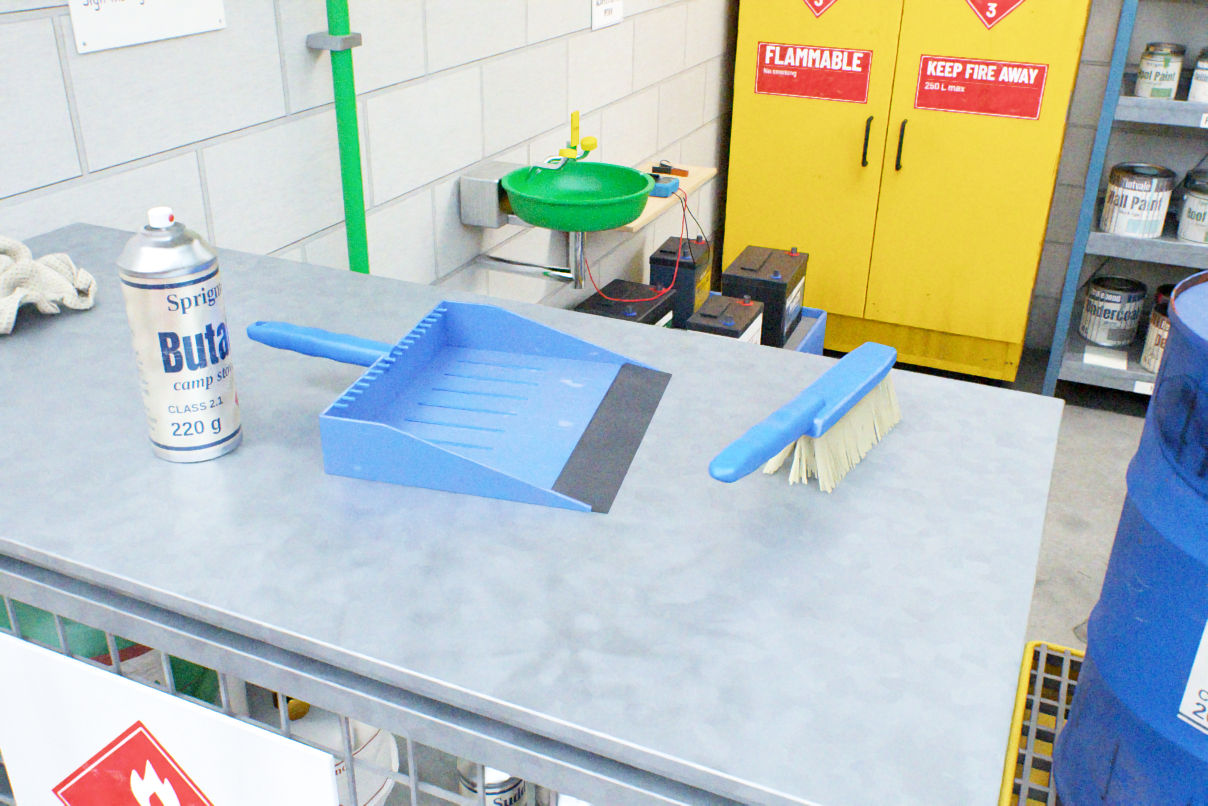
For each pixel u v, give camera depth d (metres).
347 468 0.817
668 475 0.829
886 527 0.769
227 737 0.769
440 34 2.075
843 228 3.605
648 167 3.085
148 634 0.762
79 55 1.359
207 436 0.831
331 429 0.805
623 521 0.771
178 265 0.775
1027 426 0.910
